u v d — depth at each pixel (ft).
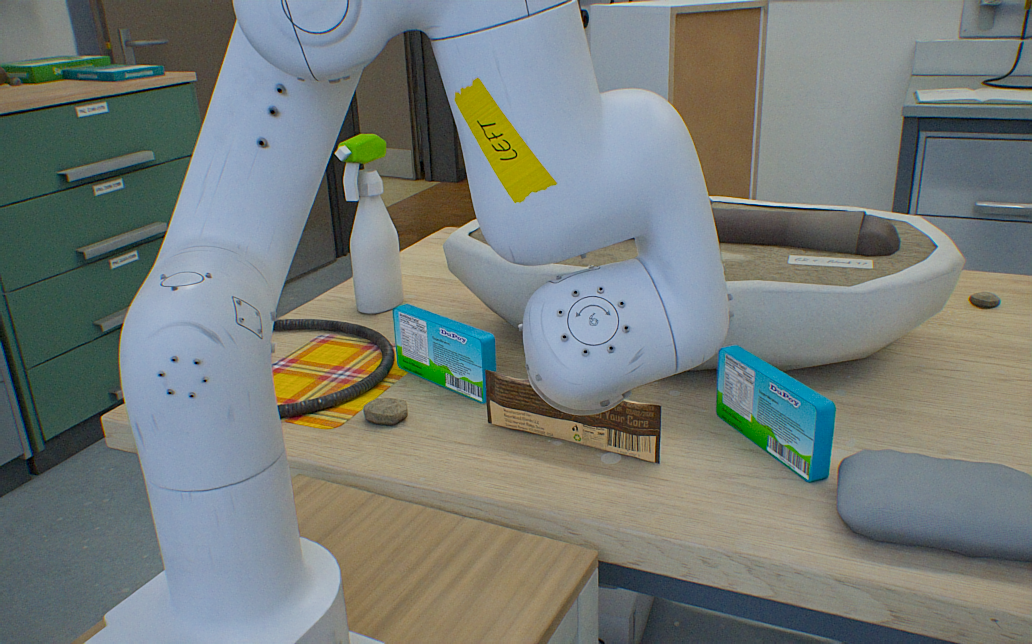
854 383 3.213
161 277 1.610
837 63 10.028
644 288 1.682
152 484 1.642
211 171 1.838
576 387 1.668
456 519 2.493
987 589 2.152
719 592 2.569
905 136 7.975
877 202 10.386
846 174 10.414
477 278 3.495
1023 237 7.901
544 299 1.683
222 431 1.578
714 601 2.588
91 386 8.280
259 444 1.640
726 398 2.946
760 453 2.784
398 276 4.098
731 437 2.884
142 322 1.522
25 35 9.329
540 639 2.046
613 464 2.757
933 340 3.540
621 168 1.530
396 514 2.527
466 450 2.872
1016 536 2.189
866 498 2.333
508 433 2.967
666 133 1.553
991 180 7.842
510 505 2.579
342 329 3.823
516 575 2.253
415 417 3.099
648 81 7.956
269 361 1.658
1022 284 4.089
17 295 7.475
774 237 3.375
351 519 2.513
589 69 1.523
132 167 8.406
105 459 8.237
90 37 10.048
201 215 1.849
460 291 4.297
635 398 3.169
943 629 2.165
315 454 2.886
